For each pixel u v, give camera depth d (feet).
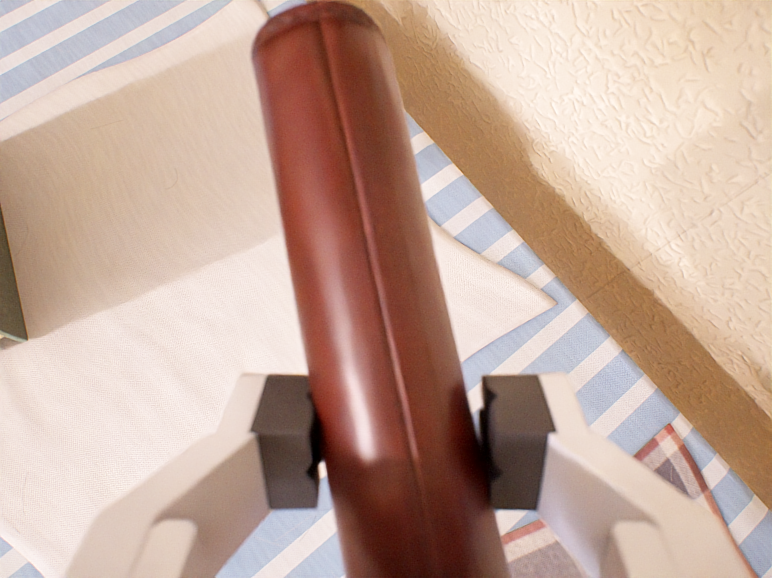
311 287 0.308
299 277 0.317
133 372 1.093
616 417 1.134
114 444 1.054
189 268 1.159
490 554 0.299
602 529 0.274
